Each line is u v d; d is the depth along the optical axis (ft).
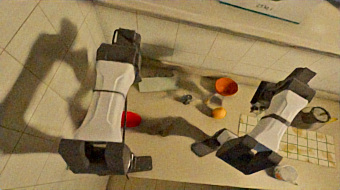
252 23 1.278
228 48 2.381
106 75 1.024
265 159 1.162
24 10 1.105
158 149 2.414
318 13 1.487
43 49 1.339
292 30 1.332
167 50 2.549
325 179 2.702
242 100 2.985
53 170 1.860
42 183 1.711
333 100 3.373
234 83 2.906
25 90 1.252
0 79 1.046
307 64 2.532
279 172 2.451
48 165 1.746
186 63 2.806
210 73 2.901
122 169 1.008
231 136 1.840
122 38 1.279
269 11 1.300
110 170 1.032
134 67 1.166
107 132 0.904
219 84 2.953
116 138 0.912
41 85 1.402
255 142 1.161
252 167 1.269
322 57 2.364
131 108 2.569
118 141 0.938
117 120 0.971
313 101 3.270
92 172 1.031
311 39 1.333
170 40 2.347
